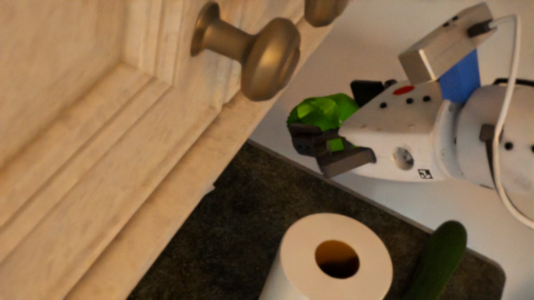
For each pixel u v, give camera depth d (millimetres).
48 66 154
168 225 264
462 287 841
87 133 198
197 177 285
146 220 264
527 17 1108
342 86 1381
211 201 855
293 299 532
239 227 836
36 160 181
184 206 273
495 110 452
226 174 892
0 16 127
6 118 147
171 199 274
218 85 293
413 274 840
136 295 738
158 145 265
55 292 222
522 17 1113
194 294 755
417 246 874
